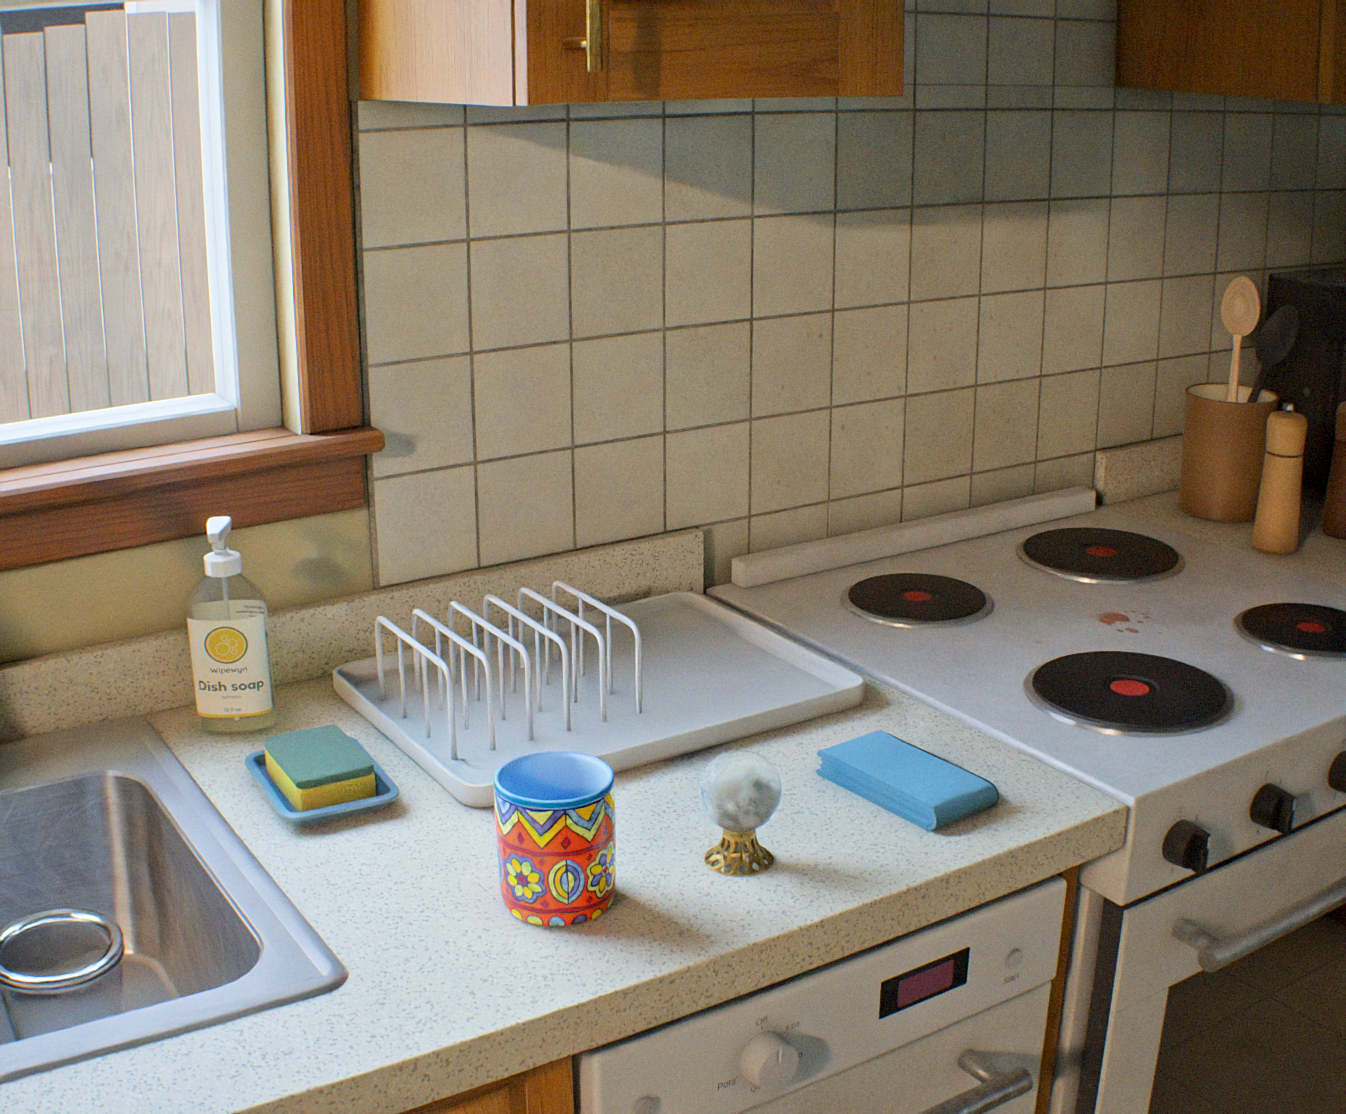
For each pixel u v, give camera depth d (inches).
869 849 47.60
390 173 56.94
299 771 49.31
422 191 57.80
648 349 64.88
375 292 57.90
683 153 63.26
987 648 62.43
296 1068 37.09
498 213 59.69
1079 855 49.33
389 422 59.63
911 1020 48.85
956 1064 51.00
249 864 46.22
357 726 56.00
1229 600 67.43
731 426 68.12
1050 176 74.24
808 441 70.55
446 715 56.46
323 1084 36.53
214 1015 38.81
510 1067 39.33
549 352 62.47
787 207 66.63
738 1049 45.08
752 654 61.87
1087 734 54.75
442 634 62.59
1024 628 64.46
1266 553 73.96
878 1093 49.27
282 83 54.14
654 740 52.93
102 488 53.10
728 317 66.53
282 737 51.68
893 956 47.53
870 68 51.75
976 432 75.89
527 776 44.93
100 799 52.27
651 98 47.76
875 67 51.85
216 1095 35.93
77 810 52.00
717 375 67.03
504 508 63.29
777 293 67.54
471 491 62.29
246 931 43.39
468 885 45.61
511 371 61.81
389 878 45.93
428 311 59.25
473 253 59.59
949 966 49.04
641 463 66.18
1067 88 73.33
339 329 57.12
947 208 71.30
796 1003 45.83
